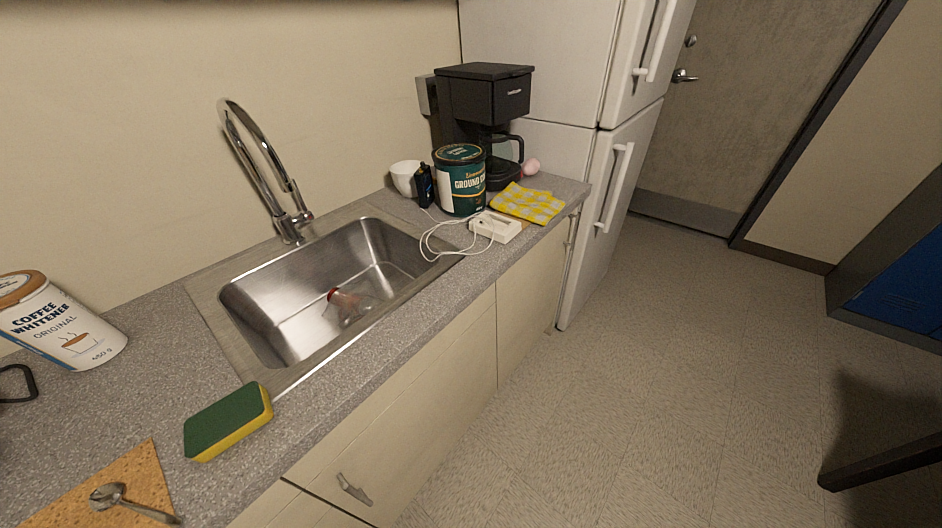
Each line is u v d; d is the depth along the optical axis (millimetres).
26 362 541
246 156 649
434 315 590
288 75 728
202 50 604
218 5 597
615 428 1250
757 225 1967
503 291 875
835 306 1620
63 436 439
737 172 1969
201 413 424
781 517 1018
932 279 1313
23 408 474
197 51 599
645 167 2310
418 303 616
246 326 676
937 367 1406
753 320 1649
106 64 524
